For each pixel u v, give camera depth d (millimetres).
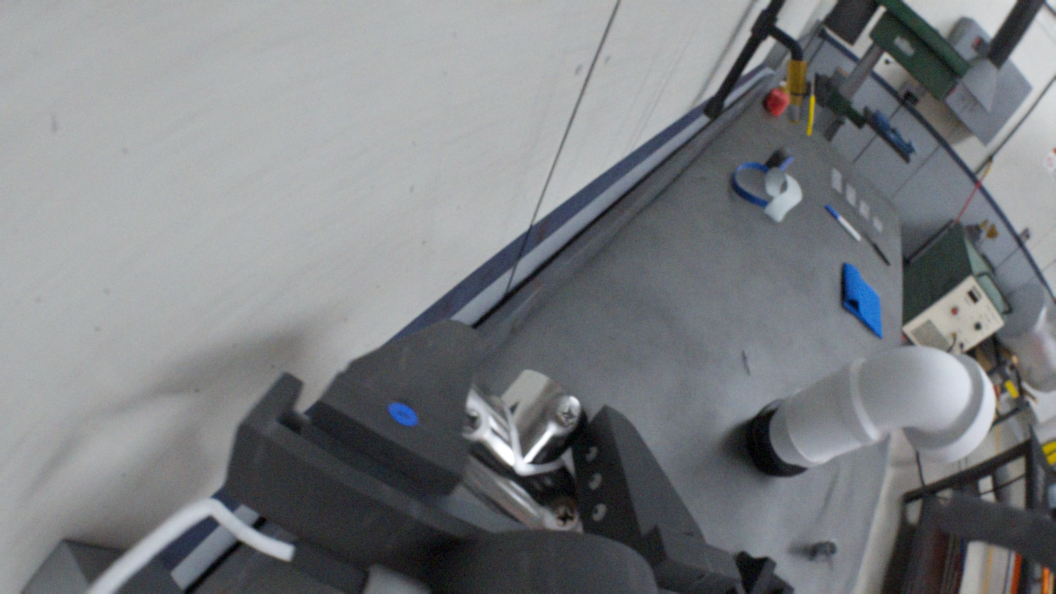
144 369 129
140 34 61
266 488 75
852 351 761
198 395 170
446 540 80
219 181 117
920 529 1392
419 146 200
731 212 870
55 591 87
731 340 680
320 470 73
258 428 70
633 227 754
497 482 152
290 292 191
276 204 148
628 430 171
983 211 2052
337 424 82
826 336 758
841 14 1255
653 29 311
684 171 898
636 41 304
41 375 80
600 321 631
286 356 222
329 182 166
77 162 66
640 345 627
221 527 271
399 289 290
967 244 1851
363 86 143
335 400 82
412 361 124
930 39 1020
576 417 166
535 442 159
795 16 950
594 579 69
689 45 414
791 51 500
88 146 66
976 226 2004
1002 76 1296
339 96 137
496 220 347
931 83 1148
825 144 1317
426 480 87
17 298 62
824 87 2049
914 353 369
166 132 88
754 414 616
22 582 74
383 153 182
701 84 597
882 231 1111
